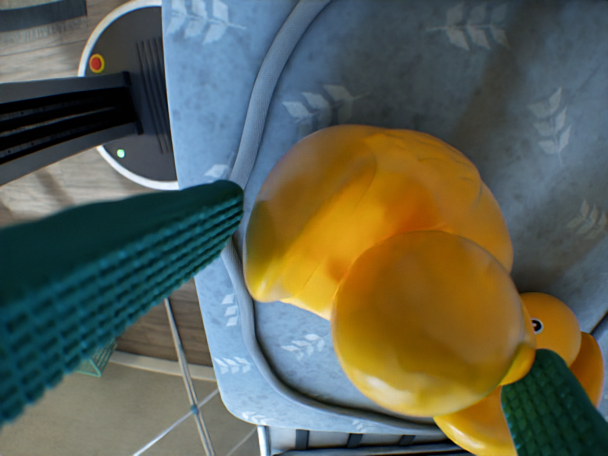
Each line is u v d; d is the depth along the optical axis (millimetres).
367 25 87
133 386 1492
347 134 66
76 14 781
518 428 61
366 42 90
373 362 51
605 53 80
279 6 86
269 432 262
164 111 715
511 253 78
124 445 1196
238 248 134
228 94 101
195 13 87
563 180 106
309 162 59
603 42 78
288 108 103
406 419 200
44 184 1126
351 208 70
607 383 177
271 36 91
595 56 81
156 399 1445
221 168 116
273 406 200
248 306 143
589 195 108
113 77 617
